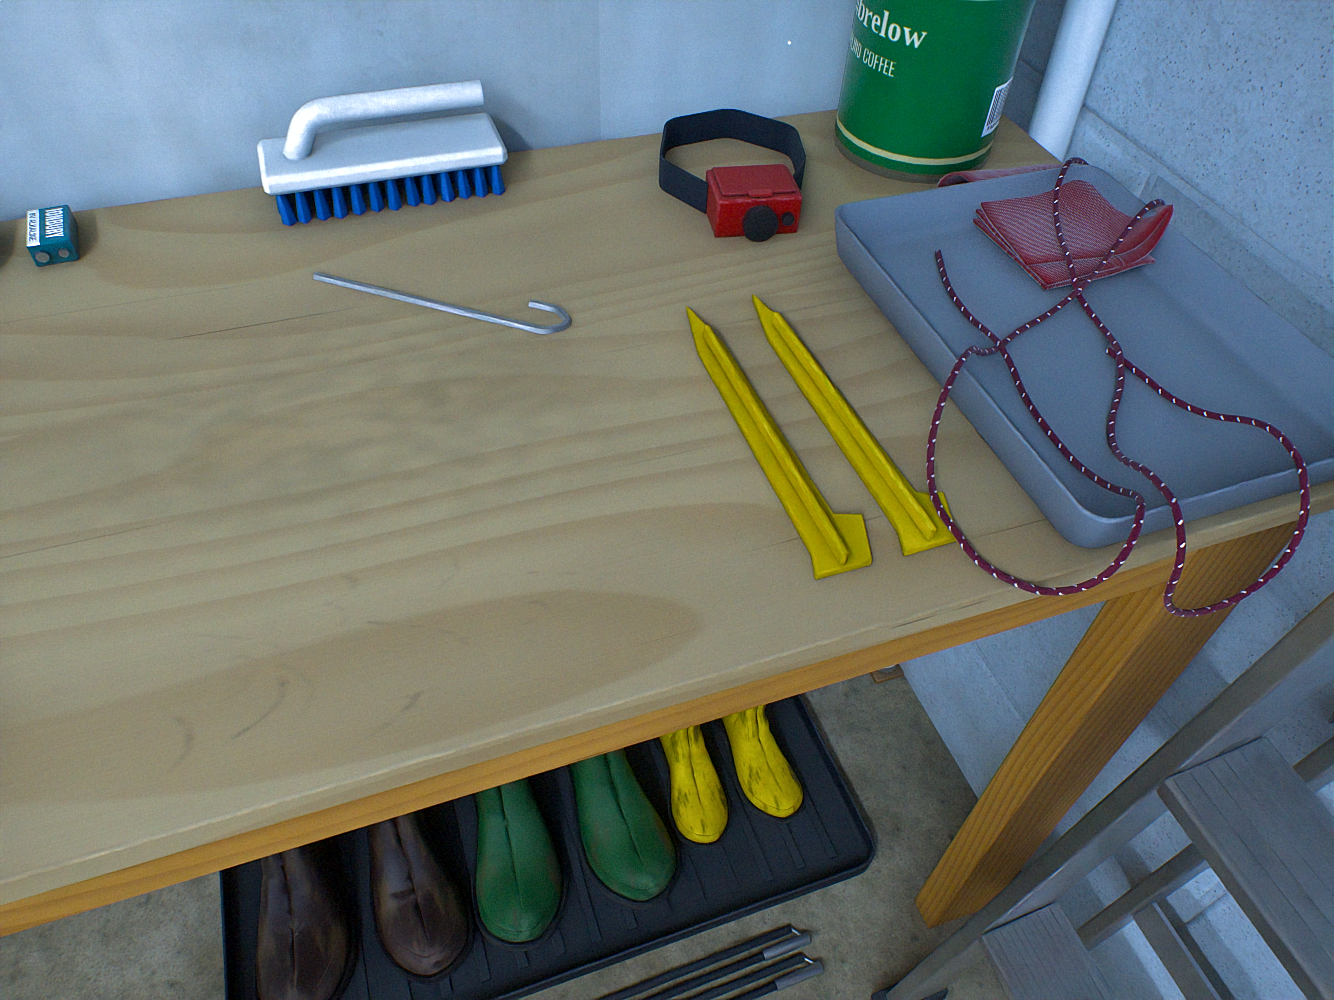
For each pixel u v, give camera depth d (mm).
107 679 429
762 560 490
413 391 566
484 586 472
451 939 1067
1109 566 471
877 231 675
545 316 619
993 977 1112
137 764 402
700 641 455
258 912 1124
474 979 1085
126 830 383
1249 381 596
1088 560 499
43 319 597
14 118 643
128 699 423
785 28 785
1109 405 575
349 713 422
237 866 1159
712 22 761
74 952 1090
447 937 1066
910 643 563
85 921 1113
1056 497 493
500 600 467
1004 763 895
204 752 407
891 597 477
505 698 430
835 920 1148
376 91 661
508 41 717
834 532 486
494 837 1119
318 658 440
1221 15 671
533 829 1133
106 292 618
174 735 412
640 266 661
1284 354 589
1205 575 640
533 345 599
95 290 618
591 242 678
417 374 576
